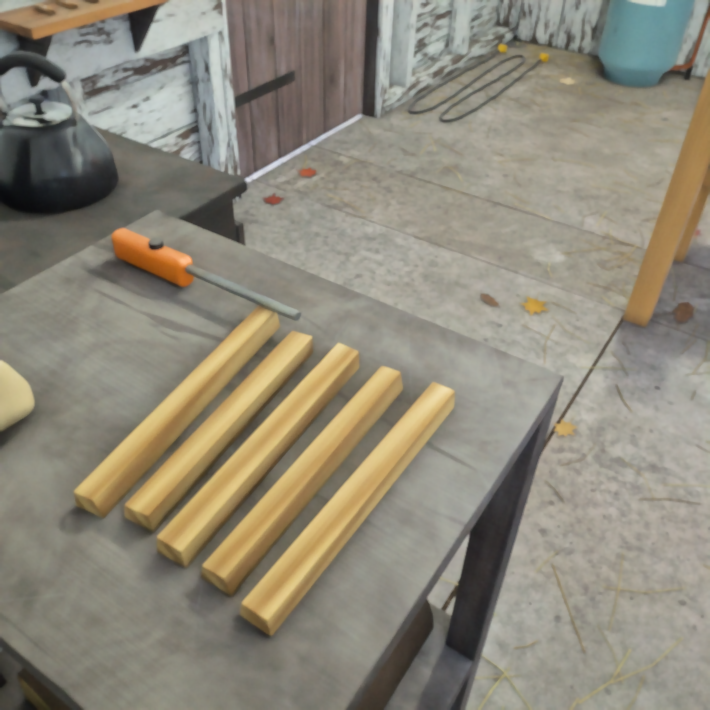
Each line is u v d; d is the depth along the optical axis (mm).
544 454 1684
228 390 637
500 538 779
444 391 614
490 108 3350
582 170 2864
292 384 645
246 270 785
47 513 530
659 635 1341
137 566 497
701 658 1308
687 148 1742
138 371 653
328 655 452
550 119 3265
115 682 435
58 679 436
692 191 1790
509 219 2545
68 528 520
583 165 2900
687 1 3337
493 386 649
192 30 2102
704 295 2211
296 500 527
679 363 1953
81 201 1152
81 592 481
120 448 555
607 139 3106
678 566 1458
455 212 2576
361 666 447
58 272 773
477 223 2517
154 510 512
